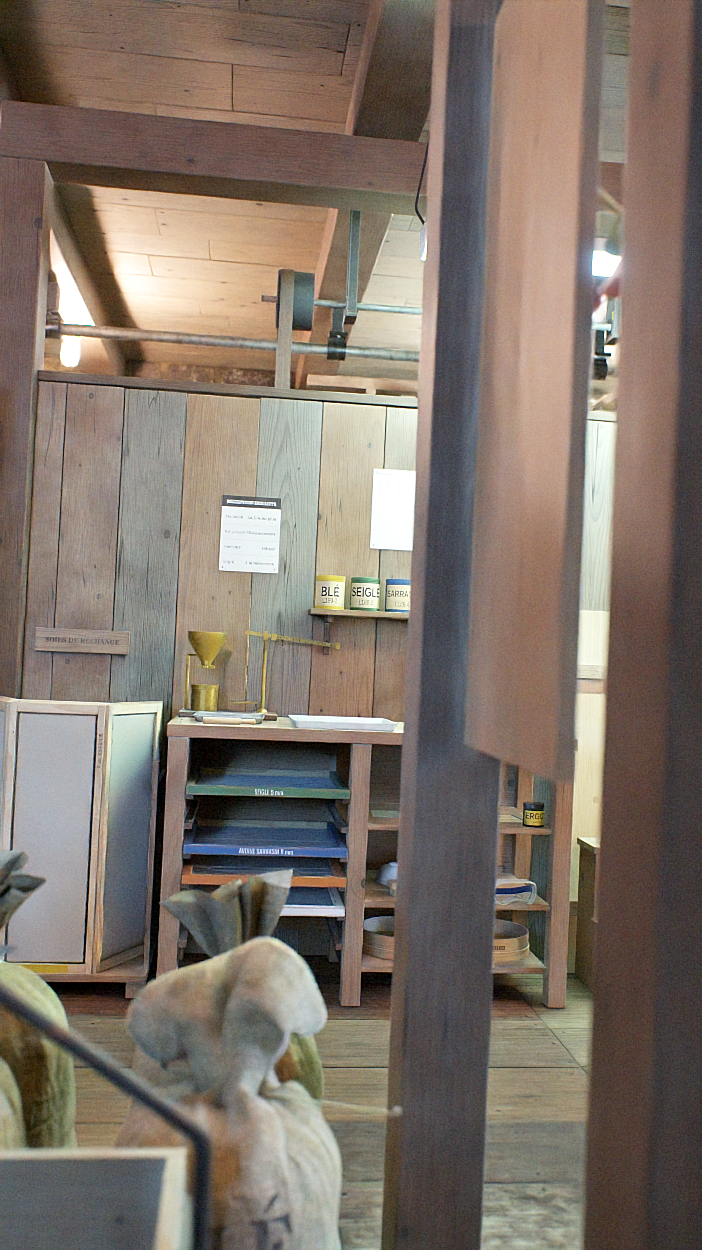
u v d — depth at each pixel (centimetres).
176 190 374.8
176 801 311.9
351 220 397.9
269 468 369.3
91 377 362.4
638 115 98.4
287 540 369.5
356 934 317.2
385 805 361.5
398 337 680.2
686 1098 84.8
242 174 363.1
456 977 162.7
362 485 372.9
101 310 627.8
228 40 357.0
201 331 687.1
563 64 126.1
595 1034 98.0
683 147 87.5
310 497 370.7
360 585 359.3
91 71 380.5
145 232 526.4
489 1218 200.3
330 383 687.9
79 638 358.8
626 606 95.4
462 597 164.1
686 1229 84.6
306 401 371.3
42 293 362.3
